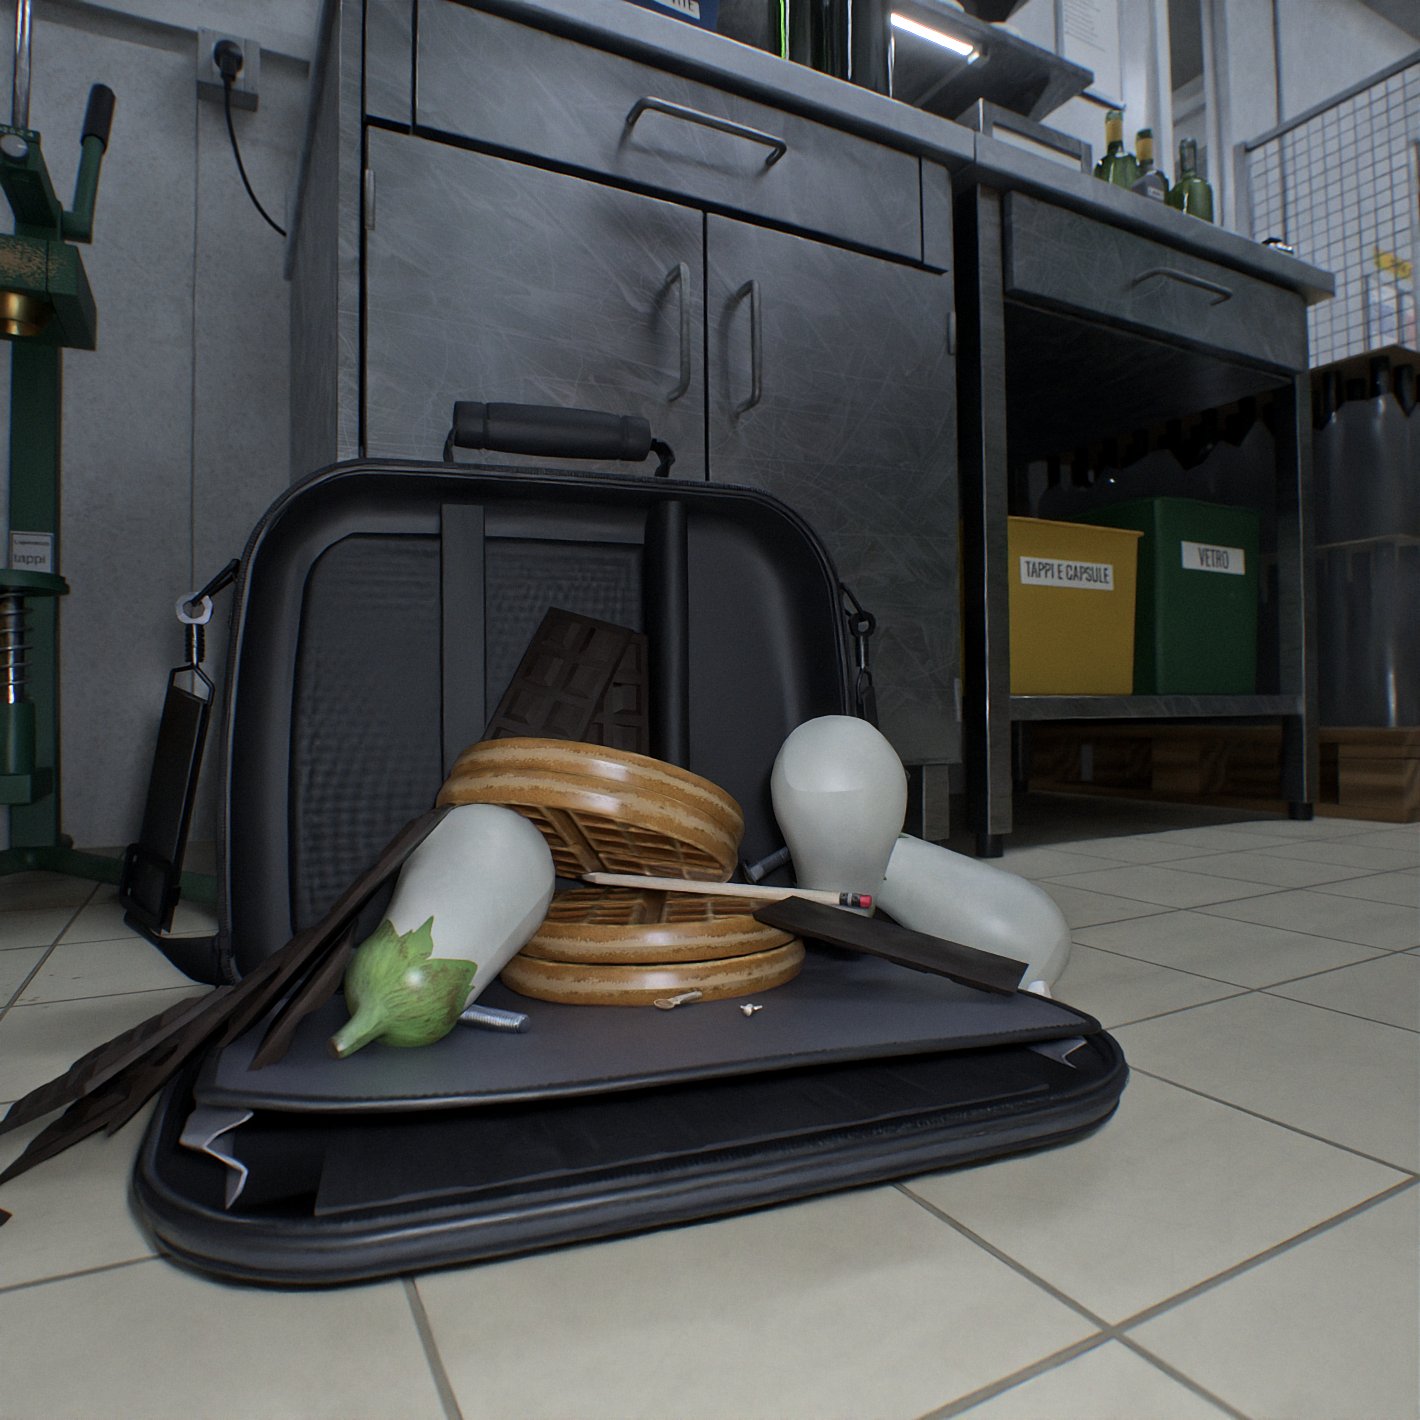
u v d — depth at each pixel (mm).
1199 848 1196
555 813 485
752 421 963
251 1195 294
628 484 603
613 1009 447
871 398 1035
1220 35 3295
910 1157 311
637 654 659
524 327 851
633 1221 283
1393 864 1051
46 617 1012
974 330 1148
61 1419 235
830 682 683
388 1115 371
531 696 606
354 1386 250
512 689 614
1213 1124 405
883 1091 369
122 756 1307
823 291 1007
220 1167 320
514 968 488
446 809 413
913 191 1071
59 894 953
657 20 904
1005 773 1146
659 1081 310
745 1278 300
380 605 616
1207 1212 333
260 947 591
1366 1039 503
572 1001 461
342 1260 254
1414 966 640
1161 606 1385
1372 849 1162
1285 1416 233
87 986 627
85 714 1287
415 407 805
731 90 967
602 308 887
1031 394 1515
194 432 1354
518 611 646
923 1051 345
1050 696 1200
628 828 480
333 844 605
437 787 627
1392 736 1415
